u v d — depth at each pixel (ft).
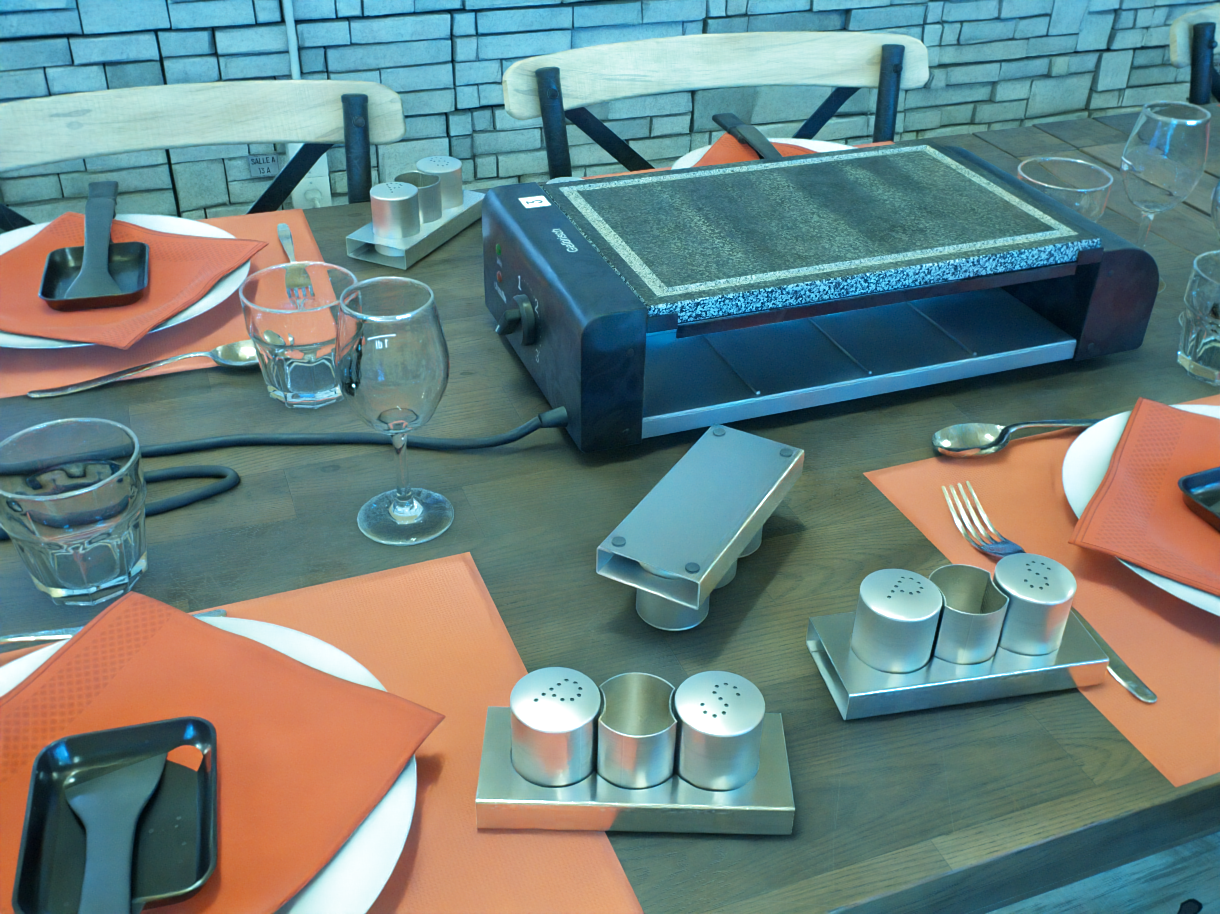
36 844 1.811
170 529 2.557
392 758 1.933
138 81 7.702
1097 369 3.229
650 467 2.793
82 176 7.892
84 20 7.457
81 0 7.395
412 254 3.636
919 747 2.098
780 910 1.820
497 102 8.655
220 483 2.658
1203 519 2.600
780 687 2.211
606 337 2.614
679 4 8.715
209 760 1.942
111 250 3.537
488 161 8.821
